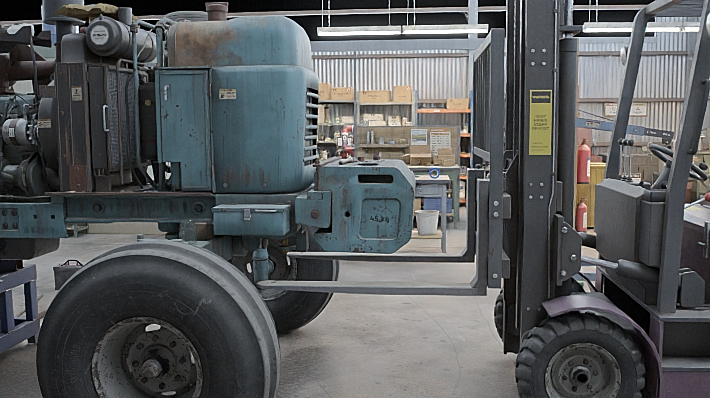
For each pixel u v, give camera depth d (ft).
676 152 9.620
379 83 40.602
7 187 11.704
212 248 10.811
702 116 9.297
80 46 11.197
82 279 8.587
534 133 10.351
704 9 9.397
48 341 8.657
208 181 11.062
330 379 12.687
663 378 9.848
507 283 12.762
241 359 8.412
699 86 9.450
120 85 11.924
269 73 10.787
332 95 39.263
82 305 8.514
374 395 11.910
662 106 39.149
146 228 30.181
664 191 9.866
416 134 33.244
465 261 12.973
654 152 11.275
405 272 21.954
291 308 15.072
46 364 8.692
